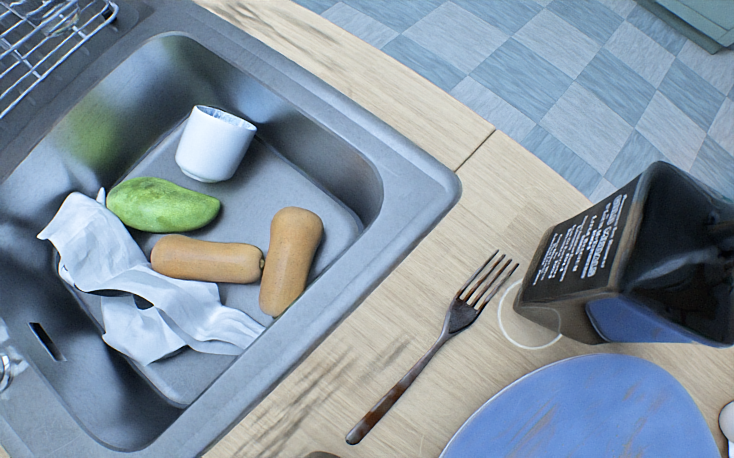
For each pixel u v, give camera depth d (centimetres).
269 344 31.2
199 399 30.0
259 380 30.3
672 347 30.8
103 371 39.6
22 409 29.1
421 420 29.9
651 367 27.9
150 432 35.0
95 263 42.4
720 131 138.1
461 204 34.2
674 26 151.2
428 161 34.7
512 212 34.0
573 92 140.4
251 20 39.3
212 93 51.0
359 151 35.2
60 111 36.8
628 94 141.0
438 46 144.6
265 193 51.0
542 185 34.6
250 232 49.9
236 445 29.3
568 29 148.8
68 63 39.2
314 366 31.0
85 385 34.6
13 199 37.7
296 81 36.9
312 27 38.9
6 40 38.1
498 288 31.8
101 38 40.0
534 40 146.4
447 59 143.0
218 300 46.2
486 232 33.6
